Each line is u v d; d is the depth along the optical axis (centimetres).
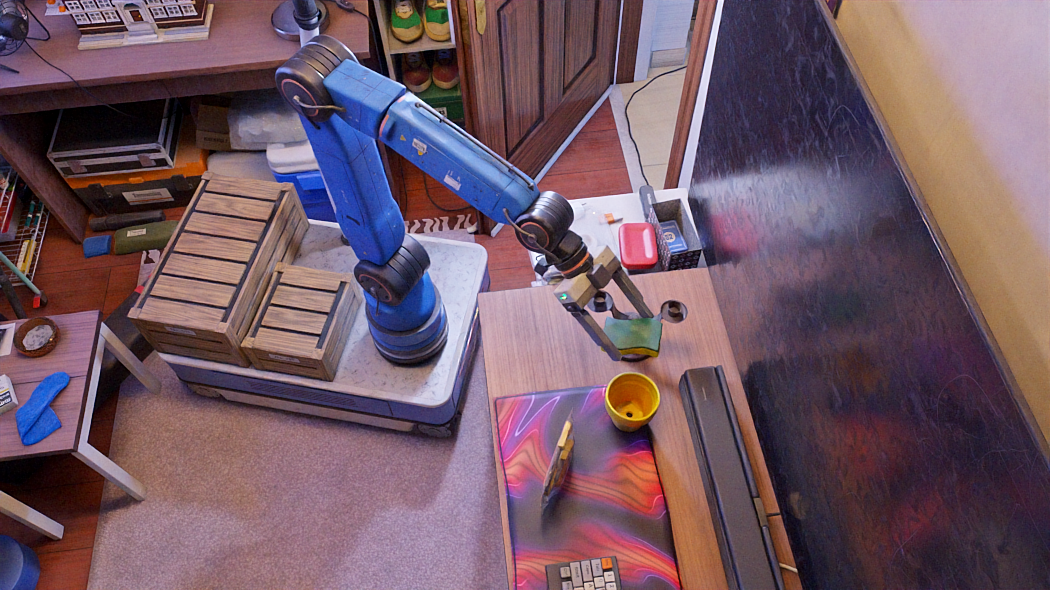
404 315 194.9
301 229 235.0
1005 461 71.6
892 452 94.0
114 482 209.9
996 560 75.1
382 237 174.0
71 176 258.0
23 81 210.2
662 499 149.1
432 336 206.8
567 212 138.9
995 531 74.6
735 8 128.9
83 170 254.9
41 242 261.6
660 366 164.4
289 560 213.5
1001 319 86.3
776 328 130.1
